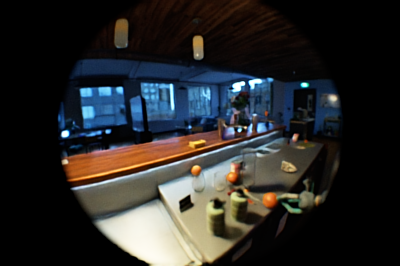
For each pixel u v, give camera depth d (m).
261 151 1.366
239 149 1.287
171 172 0.875
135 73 4.973
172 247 0.485
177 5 1.148
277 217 0.671
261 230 0.631
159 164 0.795
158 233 0.557
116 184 0.677
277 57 2.671
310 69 3.369
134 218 0.650
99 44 1.662
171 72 6.160
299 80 5.163
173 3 1.110
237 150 1.270
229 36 1.859
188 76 6.704
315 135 4.991
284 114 6.056
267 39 1.903
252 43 2.078
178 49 2.260
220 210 0.450
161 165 0.804
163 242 0.509
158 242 0.507
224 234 0.464
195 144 0.986
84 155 0.896
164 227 0.594
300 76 4.402
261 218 0.523
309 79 4.813
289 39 1.809
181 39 1.903
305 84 5.018
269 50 2.329
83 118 5.236
